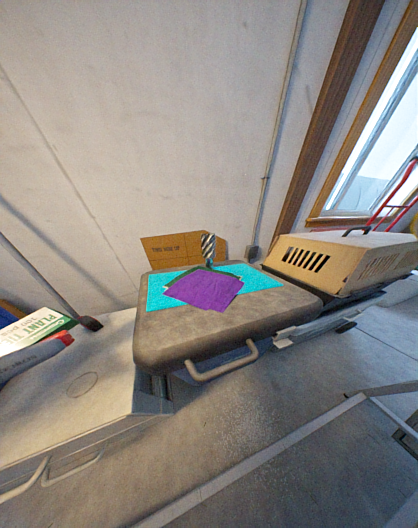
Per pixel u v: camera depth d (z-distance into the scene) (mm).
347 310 607
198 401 583
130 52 337
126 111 392
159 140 452
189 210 629
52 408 272
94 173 451
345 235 499
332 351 789
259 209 727
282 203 773
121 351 385
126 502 379
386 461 437
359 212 1267
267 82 448
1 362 153
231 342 249
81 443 291
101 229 561
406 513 121
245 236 839
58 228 513
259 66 420
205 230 712
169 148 472
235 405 569
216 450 461
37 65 311
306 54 436
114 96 370
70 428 246
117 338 426
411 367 703
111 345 403
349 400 497
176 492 392
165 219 619
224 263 575
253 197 691
